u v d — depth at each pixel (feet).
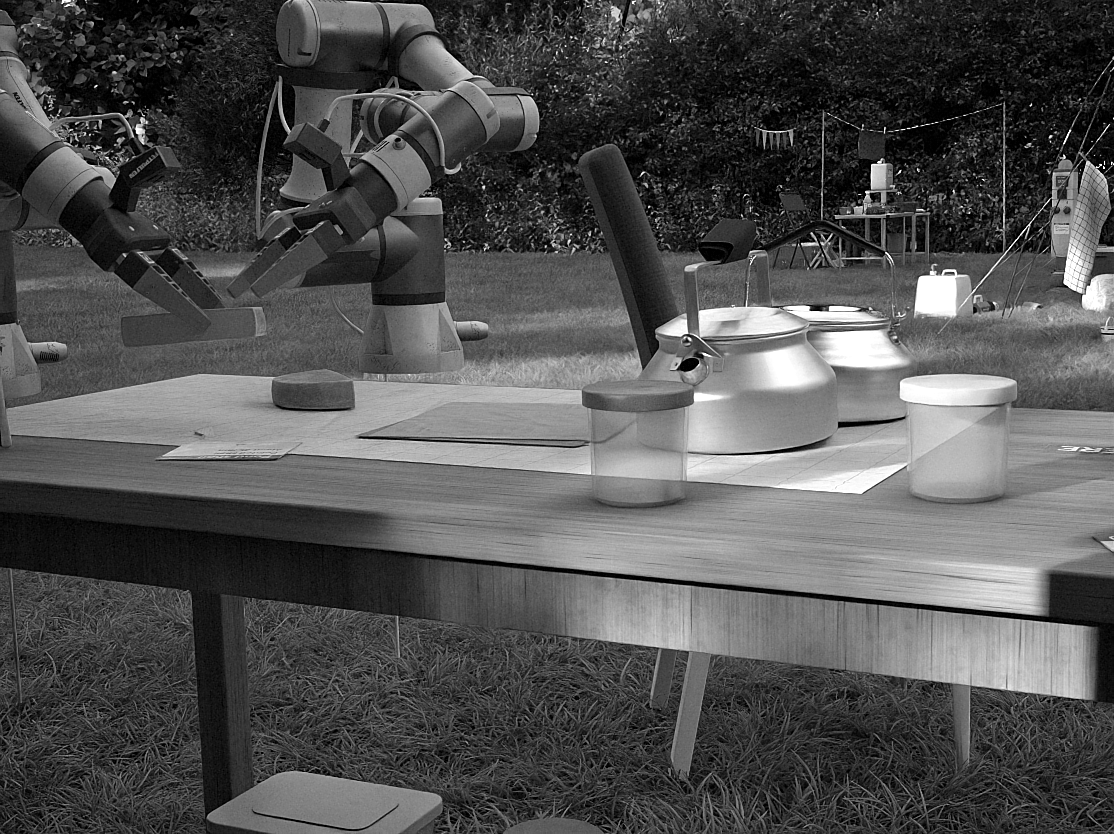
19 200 4.999
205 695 6.309
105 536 4.192
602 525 3.392
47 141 4.763
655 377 4.297
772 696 9.745
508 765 8.754
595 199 8.533
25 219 5.051
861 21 64.881
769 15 64.215
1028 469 3.900
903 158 61.367
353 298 43.447
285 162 81.550
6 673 10.206
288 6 5.719
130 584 12.921
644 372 4.388
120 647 10.955
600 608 3.532
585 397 3.575
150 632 11.553
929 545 3.135
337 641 11.272
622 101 67.056
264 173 78.678
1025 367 24.704
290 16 5.713
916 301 34.295
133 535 4.145
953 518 3.372
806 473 3.907
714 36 65.474
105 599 12.447
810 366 4.247
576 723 9.228
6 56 5.341
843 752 8.685
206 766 6.362
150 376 25.669
